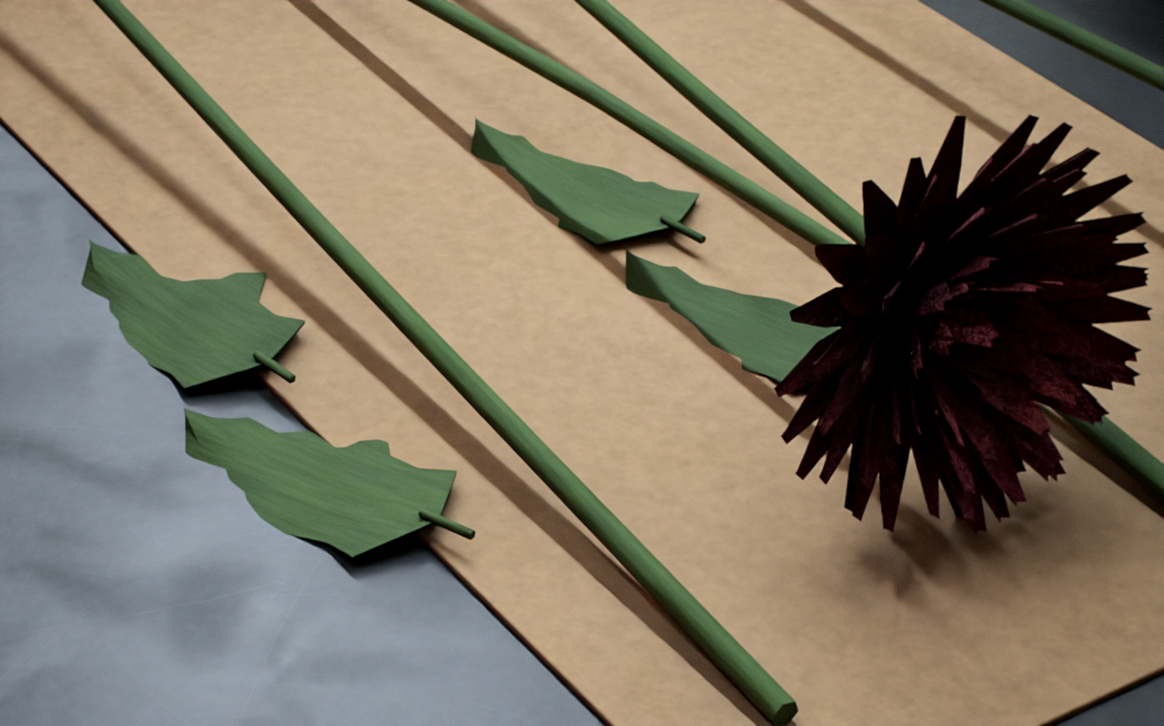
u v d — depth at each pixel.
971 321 0.496
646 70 0.659
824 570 0.513
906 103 0.645
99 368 0.572
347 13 0.685
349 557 0.522
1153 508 0.525
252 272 0.595
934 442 0.508
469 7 0.686
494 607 0.508
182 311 0.583
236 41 0.675
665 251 0.598
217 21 0.683
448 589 0.514
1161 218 0.604
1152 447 0.540
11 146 0.642
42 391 0.566
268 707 0.490
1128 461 0.528
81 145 0.638
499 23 0.679
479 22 0.623
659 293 0.585
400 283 0.591
